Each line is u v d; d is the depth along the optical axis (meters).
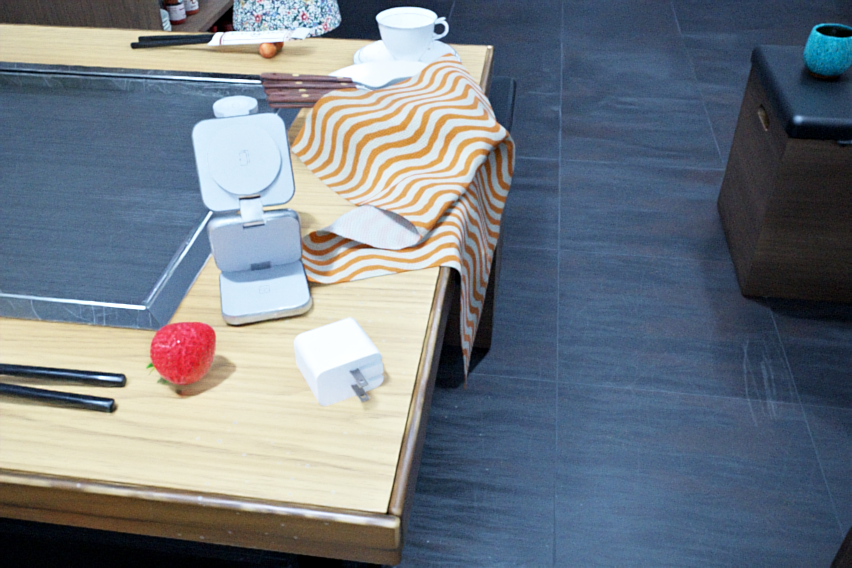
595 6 3.298
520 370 1.561
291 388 0.538
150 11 1.765
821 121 1.481
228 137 0.563
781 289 1.718
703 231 1.948
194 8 2.100
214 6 2.164
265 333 0.584
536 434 1.428
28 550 0.754
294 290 0.606
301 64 0.995
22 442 0.502
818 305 1.715
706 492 1.323
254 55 1.020
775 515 1.286
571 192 2.102
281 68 0.985
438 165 0.754
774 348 1.606
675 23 3.128
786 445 1.403
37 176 0.802
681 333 1.645
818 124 1.482
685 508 1.298
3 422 0.515
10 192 0.777
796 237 1.637
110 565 0.741
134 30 1.099
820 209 1.592
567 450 1.398
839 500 1.308
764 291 1.727
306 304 0.594
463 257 0.719
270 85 0.791
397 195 0.708
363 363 0.519
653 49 2.910
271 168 0.570
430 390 0.566
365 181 0.750
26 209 0.751
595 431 1.432
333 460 0.488
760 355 1.590
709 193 2.092
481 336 1.590
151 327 0.586
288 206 0.725
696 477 1.348
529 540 1.252
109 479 0.478
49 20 1.813
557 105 2.533
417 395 0.532
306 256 0.649
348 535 0.462
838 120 1.479
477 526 1.273
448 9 3.282
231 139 0.563
